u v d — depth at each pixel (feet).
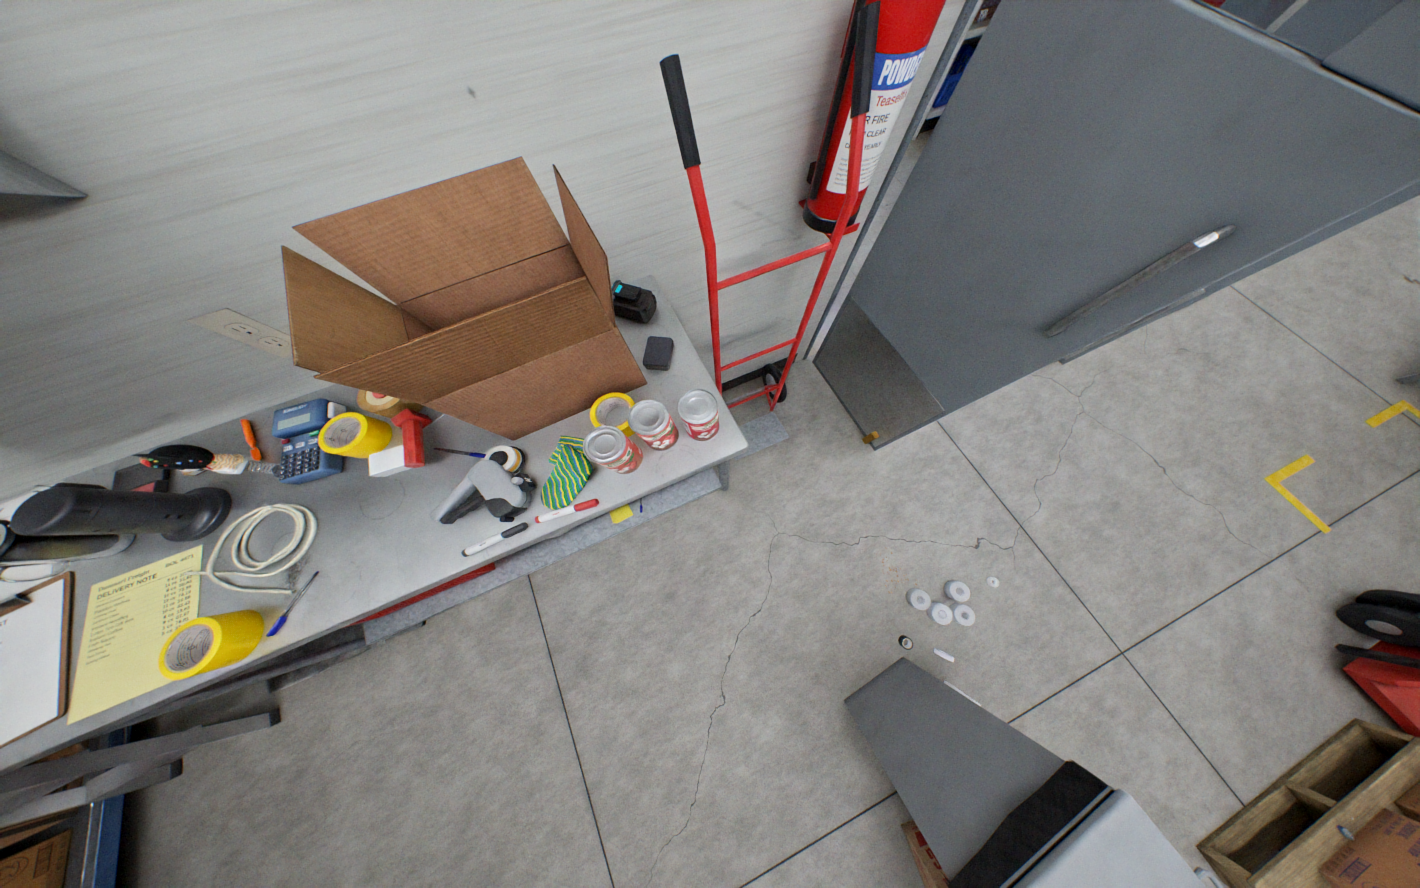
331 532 1.934
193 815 3.760
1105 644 4.171
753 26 1.532
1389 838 3.131
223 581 1.837
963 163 2.230
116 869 3.615
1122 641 4.178
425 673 4.195
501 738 3.952
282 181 1.358
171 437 2.167
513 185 1.477
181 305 1.581
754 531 4.721
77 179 1.155
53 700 1.658
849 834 3.606
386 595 1.811
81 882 3.298
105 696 1.669
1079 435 5.127
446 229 1.504
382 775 3.853
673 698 4.058
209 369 1.890
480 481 1.882
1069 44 1.596
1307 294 5.967
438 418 2.169
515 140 1.545
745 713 3.993
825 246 2.166
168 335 1.666
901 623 4.291
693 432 1.914
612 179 1.870
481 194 1.454
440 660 4.242
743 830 3.632
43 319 1.430
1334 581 4.368
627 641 4.277
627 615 4.381
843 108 1.764
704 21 1.450
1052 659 4.126
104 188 1.194
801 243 3.016
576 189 1.840
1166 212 1.558
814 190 2.168
